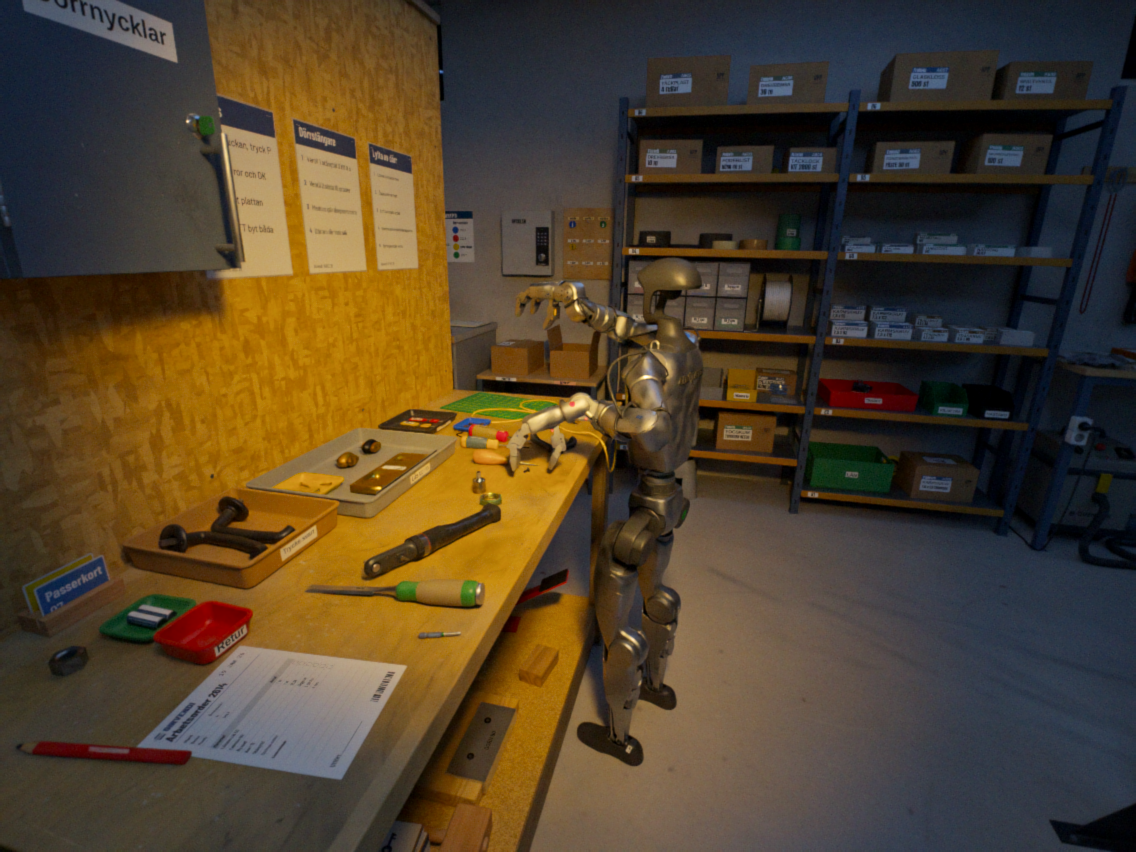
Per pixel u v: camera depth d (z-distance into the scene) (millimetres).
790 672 1853
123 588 741
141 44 652
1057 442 2691
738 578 2396
